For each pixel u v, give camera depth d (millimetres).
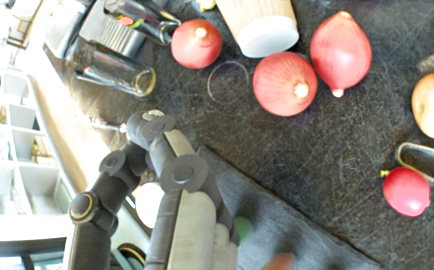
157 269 69
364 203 214
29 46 4635
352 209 221
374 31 229
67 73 625
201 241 80
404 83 205
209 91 343
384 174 207
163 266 70
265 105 242
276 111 239
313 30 274
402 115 203
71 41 649
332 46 195
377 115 221
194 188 94
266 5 229
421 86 159
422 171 180
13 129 2082
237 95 319
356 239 210
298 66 213
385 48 221
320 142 254
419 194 144
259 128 296
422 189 144
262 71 231
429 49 184
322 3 270
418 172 171
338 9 258
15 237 1217
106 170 160
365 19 236
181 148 115
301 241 238
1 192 1596
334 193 236
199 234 81
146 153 170
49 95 2877
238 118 313
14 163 1656
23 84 3532
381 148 214
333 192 236
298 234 242
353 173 228
